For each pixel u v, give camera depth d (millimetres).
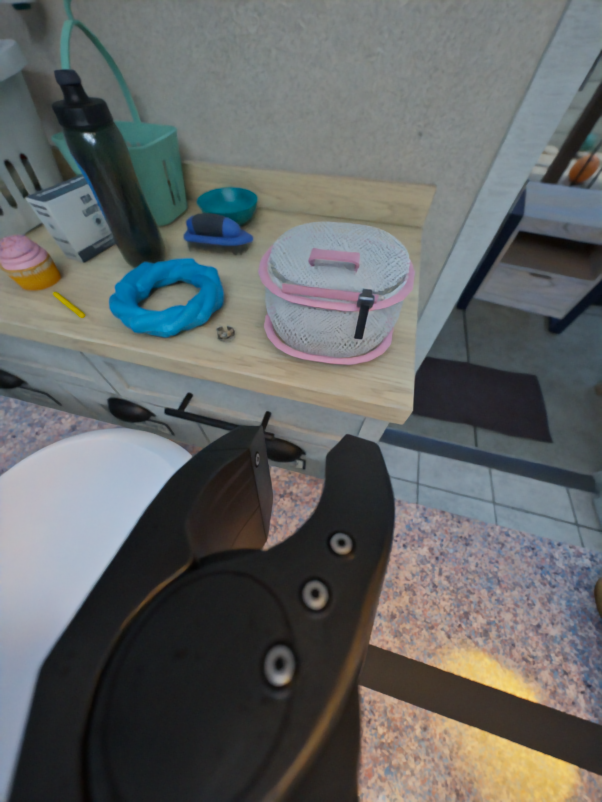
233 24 394
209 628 62
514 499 1124
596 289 1423
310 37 385
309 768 53
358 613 62
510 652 265
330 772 52
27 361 509
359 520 83
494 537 320
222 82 443
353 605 64
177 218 529
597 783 222
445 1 337
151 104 489
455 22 346
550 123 383
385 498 91
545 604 285
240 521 129
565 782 222
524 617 280
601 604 280
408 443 1258
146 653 59
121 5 409
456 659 262
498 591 292
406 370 317
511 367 1517
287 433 443
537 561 307
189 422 516
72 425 404
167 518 87
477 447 1254
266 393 335
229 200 532
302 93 429
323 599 65
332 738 56
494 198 456
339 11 362
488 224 488
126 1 404
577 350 1587
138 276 375
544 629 274
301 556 74
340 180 482
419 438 1273
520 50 350
